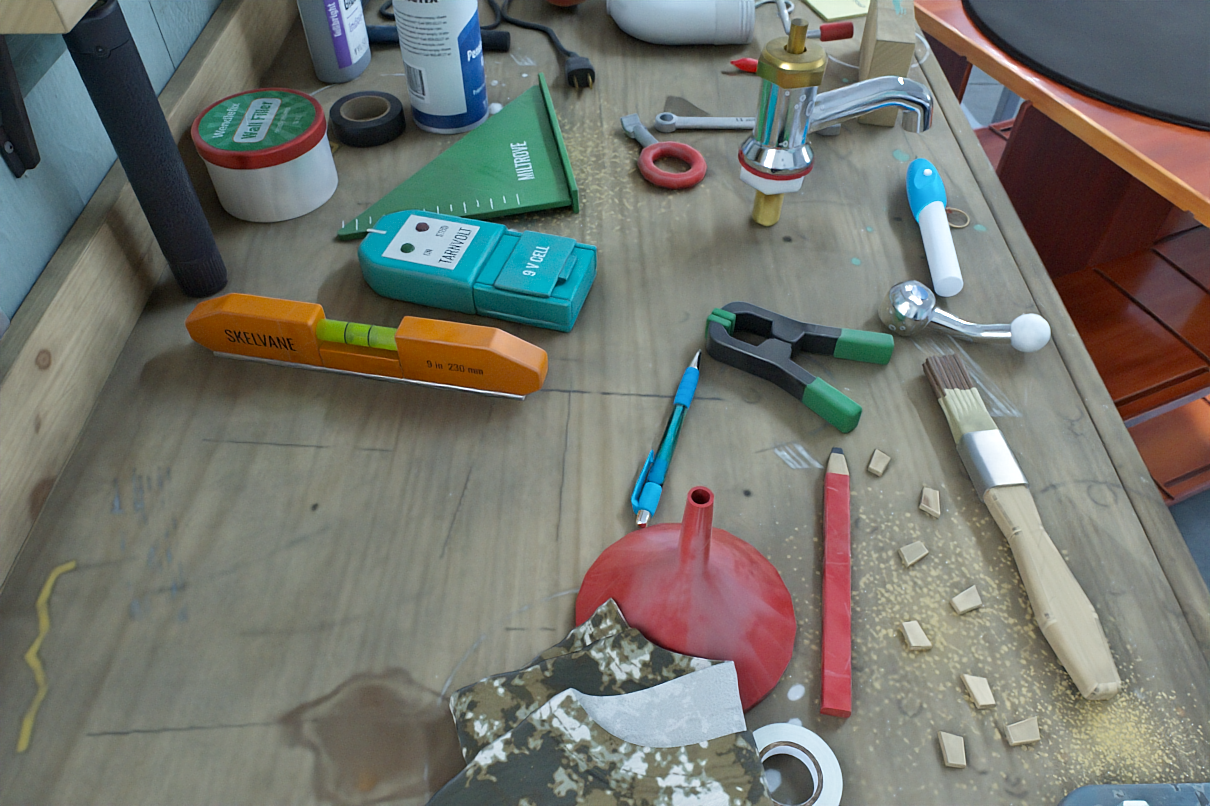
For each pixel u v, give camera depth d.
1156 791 0.374
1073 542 0.475
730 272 0.624
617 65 0.824
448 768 0.394
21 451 0.470
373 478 0.502
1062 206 1.204
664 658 0.397
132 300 0.581
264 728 0.406
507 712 0.392
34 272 0.513
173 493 0.495
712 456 0.514
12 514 0.462
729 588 0.406
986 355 0.570
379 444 0.519
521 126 0.728
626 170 0.709
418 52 0.693
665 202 0.680
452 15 0.673
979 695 0.414
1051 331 0.585
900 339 0.580
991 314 0.596
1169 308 1.285
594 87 0.797
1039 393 0.548
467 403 0.541
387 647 0.433
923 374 0.558
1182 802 0.371
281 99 0.666
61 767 0.393
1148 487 0.499
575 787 0.369
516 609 0.448
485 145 0.712
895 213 0.672
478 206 0.657
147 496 0.493
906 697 0.417
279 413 0.535
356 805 0.384
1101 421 0.532
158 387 0.549
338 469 0.507
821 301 0.604
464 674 0.424
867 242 0.648
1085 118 0.973
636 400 0.543
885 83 0.596
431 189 0.675
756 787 0.365
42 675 0.422
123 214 0.570
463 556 0.468
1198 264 1.353
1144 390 1.180
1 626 0.440
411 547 0.472
